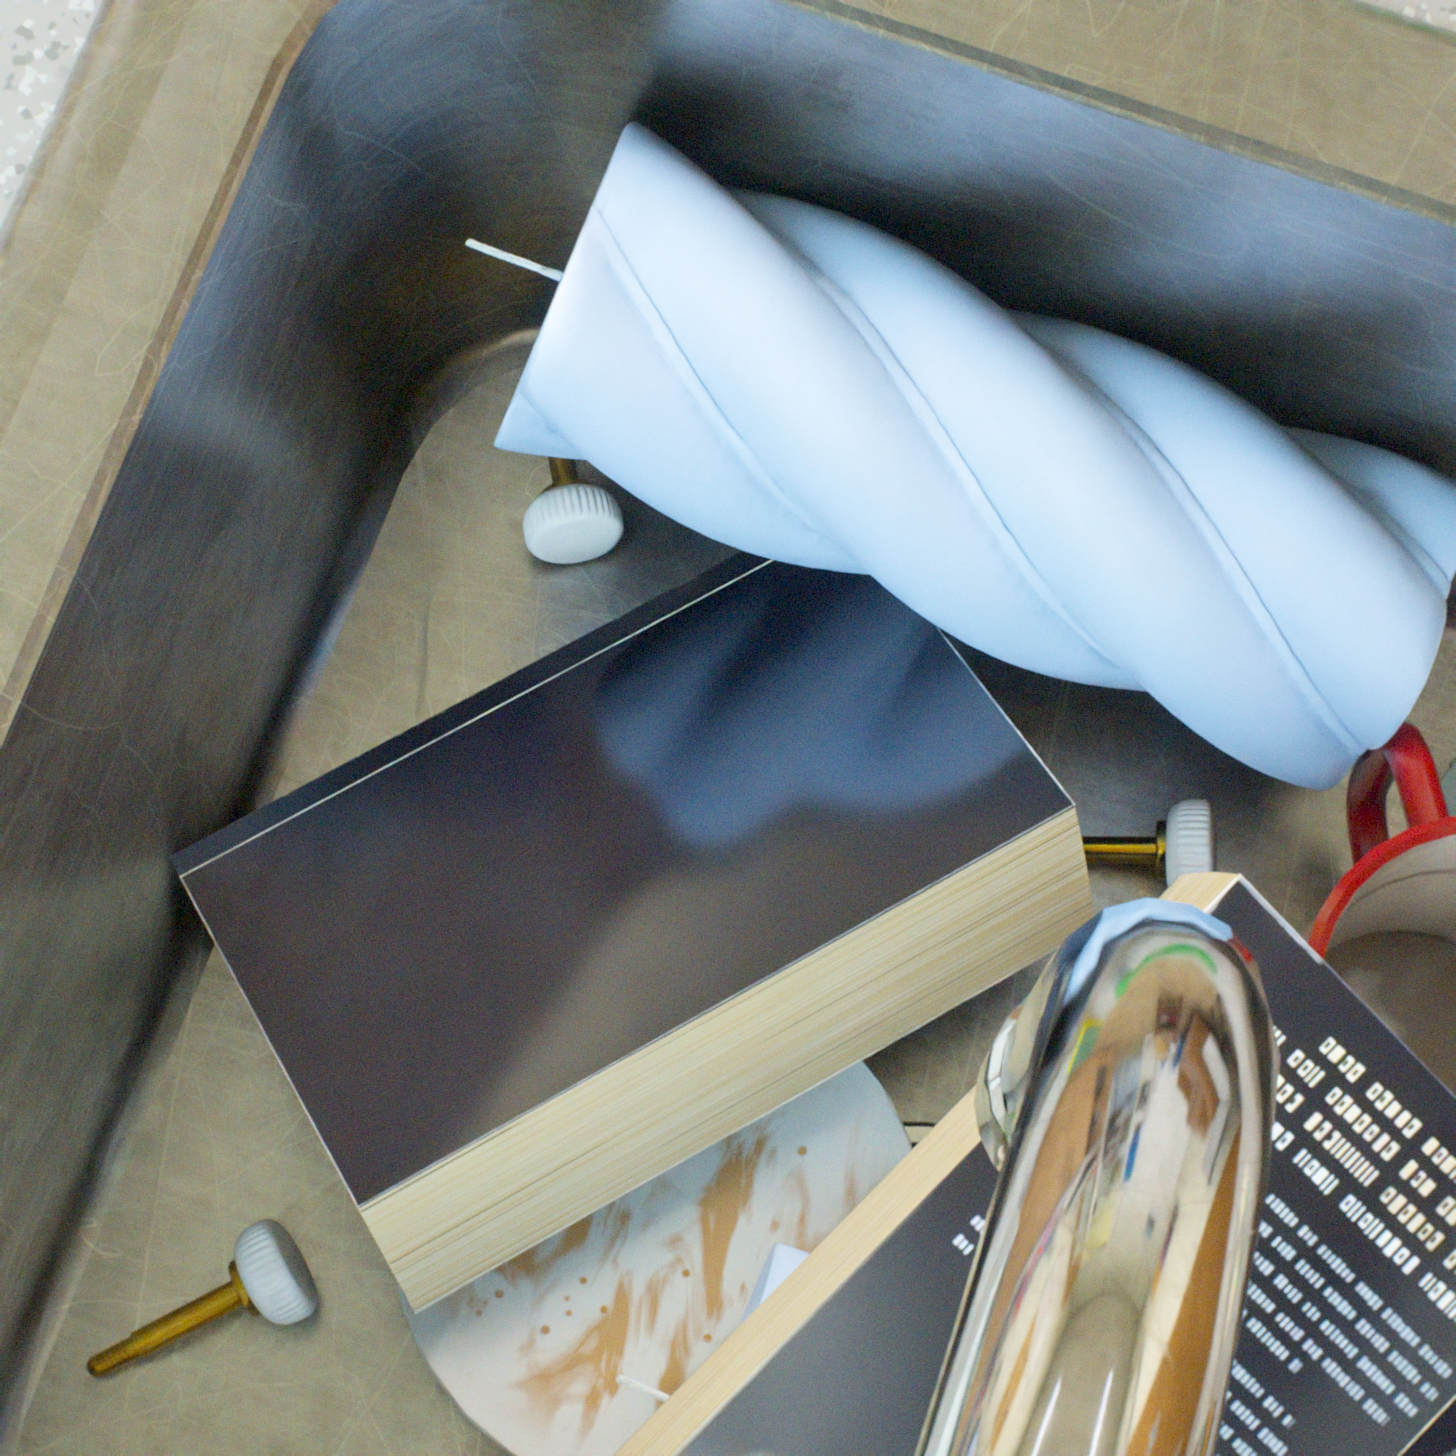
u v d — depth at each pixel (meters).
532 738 0.773
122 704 0.708
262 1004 0.743
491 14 0.721
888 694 0.761
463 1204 0.725
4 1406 0.777
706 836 0.748
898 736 0.754
